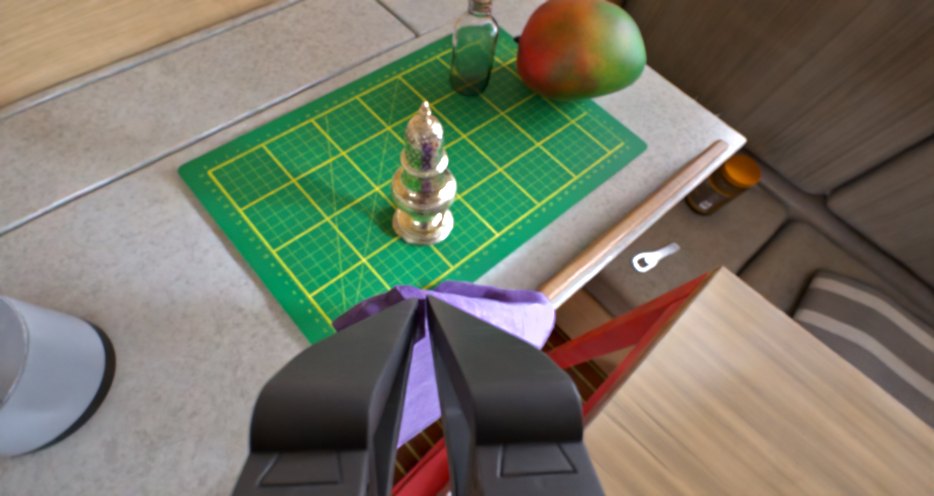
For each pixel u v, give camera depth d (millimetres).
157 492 246
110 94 363
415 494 915
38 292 287
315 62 403
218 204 326
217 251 313
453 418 105
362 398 68
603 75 355
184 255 309
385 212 338
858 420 279
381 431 101
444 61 417
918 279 899
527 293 298
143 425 260
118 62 378
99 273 297
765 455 263
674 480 251
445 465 945
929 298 881
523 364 81
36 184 321
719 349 290
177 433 260
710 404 273
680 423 266
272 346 288
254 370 280
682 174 362
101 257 302
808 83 790
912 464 270
